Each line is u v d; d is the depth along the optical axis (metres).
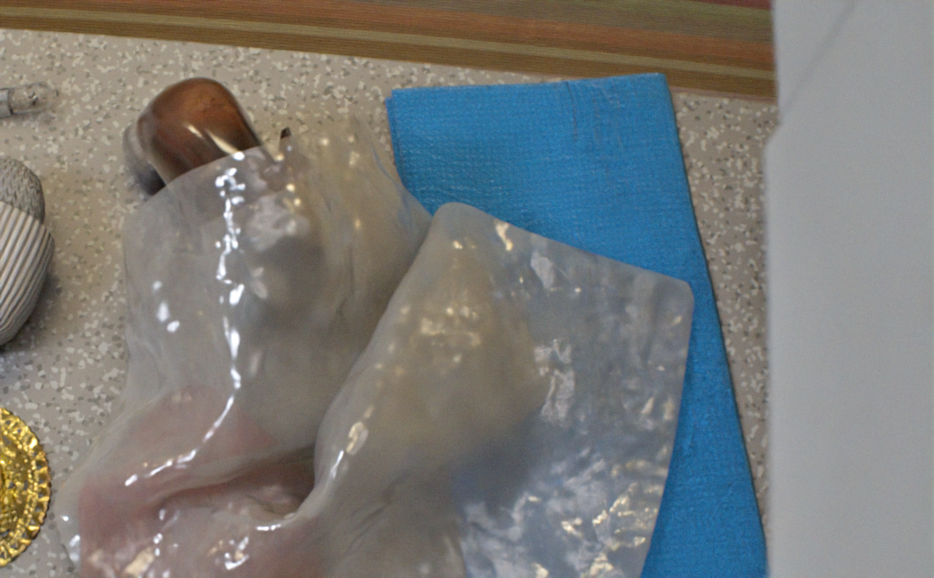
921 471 0.133
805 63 0.178
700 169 0.782
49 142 0.787
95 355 0.756
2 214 0.731
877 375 0.146
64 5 1.839
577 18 1.833
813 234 0.168
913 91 0.141
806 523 0.162
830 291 0.161
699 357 0.749
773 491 0.174
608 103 0.785
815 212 0.167
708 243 0.771
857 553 0.147
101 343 0.757
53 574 0.726
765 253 0.769
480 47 1.822
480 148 0.779
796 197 0.174
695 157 0.784
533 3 1.839
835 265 0.160
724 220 0.774
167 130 0.705
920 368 0.136
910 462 0.136
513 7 1.837
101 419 0.747
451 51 1.820
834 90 0.163
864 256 0.152
